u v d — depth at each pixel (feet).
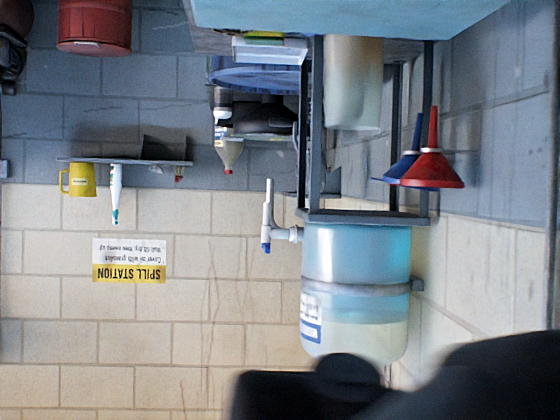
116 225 12.213
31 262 12.115
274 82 8.230
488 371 0.292
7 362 12.149
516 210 4.248
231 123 10.570
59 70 12.035
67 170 11.576
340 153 10.899
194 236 12.337
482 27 4.888
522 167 4.173
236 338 12.465
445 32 4.285
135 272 12.259
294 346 12.562
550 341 0.292
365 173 8.906
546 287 3.666
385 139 7.804
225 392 12.485
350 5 3.713
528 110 4.104
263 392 0.409
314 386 0.412
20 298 12.123
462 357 0.316
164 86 12.197
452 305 5.399
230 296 12.431
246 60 6.515
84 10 10.559
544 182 3.880
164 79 12.192
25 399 12.192
